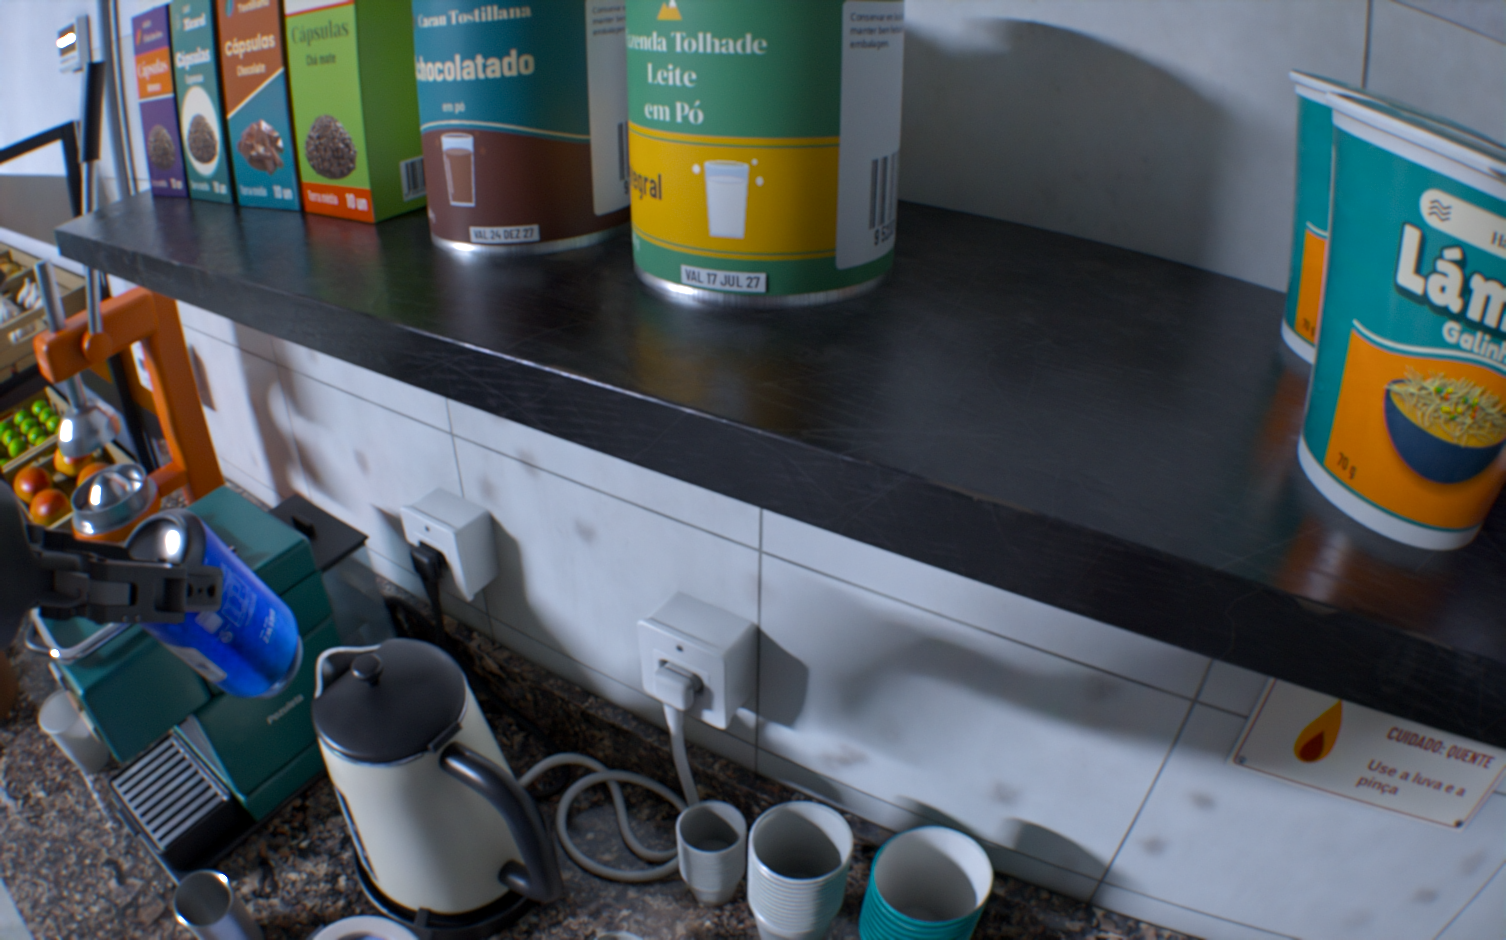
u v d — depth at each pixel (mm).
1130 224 375
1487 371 148
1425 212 146
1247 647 180
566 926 651
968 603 526
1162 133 347
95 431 759
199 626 380
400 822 565
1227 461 218
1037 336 286
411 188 426
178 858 625
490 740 629
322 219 432
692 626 631
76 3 872
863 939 547
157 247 422
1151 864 534
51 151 1121
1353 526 190
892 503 220
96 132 645
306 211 452
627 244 366
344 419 834
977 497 206
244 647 410
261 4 395
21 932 1240
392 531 876
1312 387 208
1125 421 236
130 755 557
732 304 303
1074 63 354
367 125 389
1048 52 358
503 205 346
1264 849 474
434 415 739
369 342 314
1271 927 496
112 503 806
